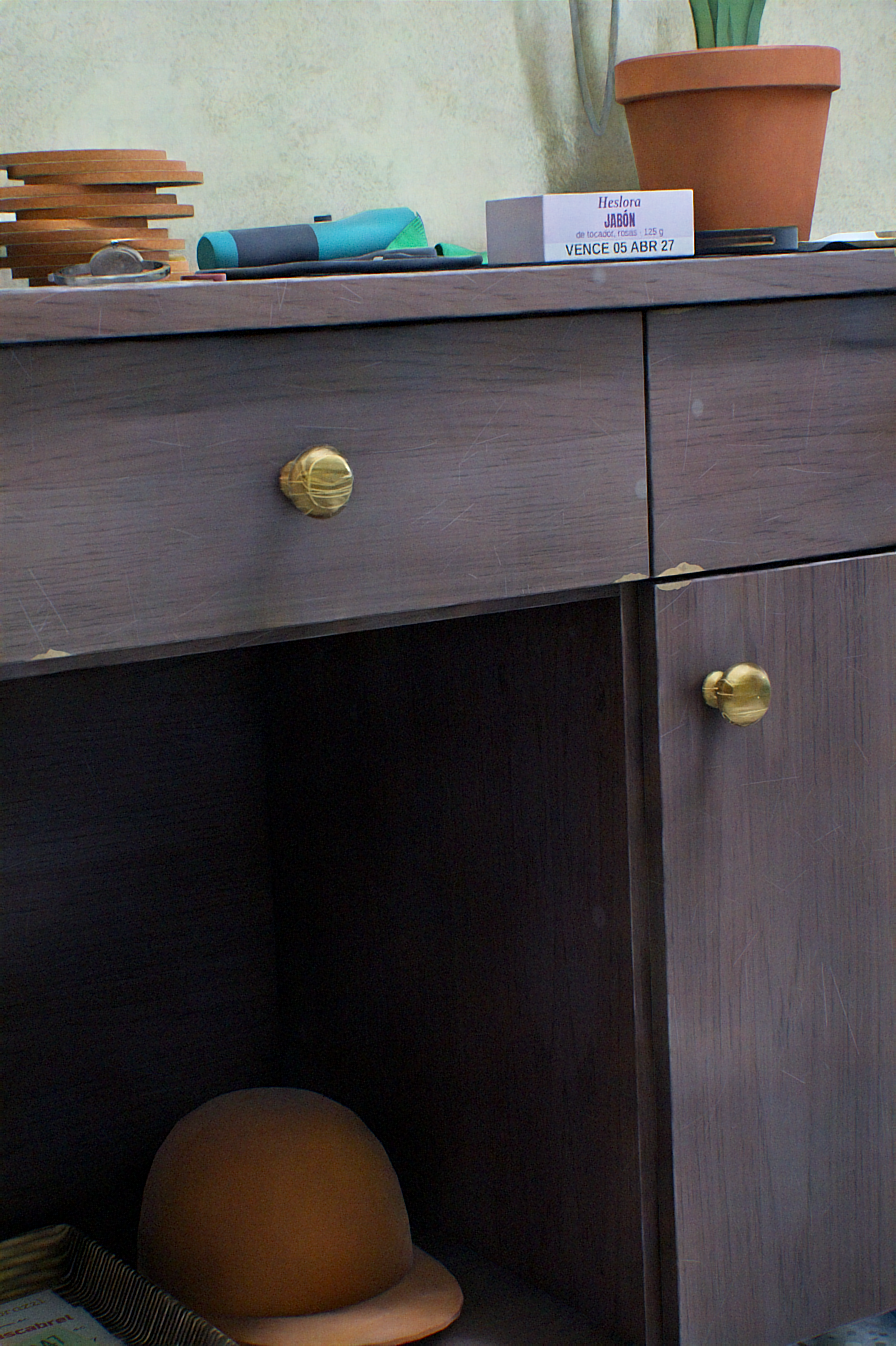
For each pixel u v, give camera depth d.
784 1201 1.394
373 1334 1.378
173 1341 1.375
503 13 1.740
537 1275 1.460
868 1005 1.415
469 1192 1.515
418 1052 1.548
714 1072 1.357
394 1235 1.462
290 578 1.179
